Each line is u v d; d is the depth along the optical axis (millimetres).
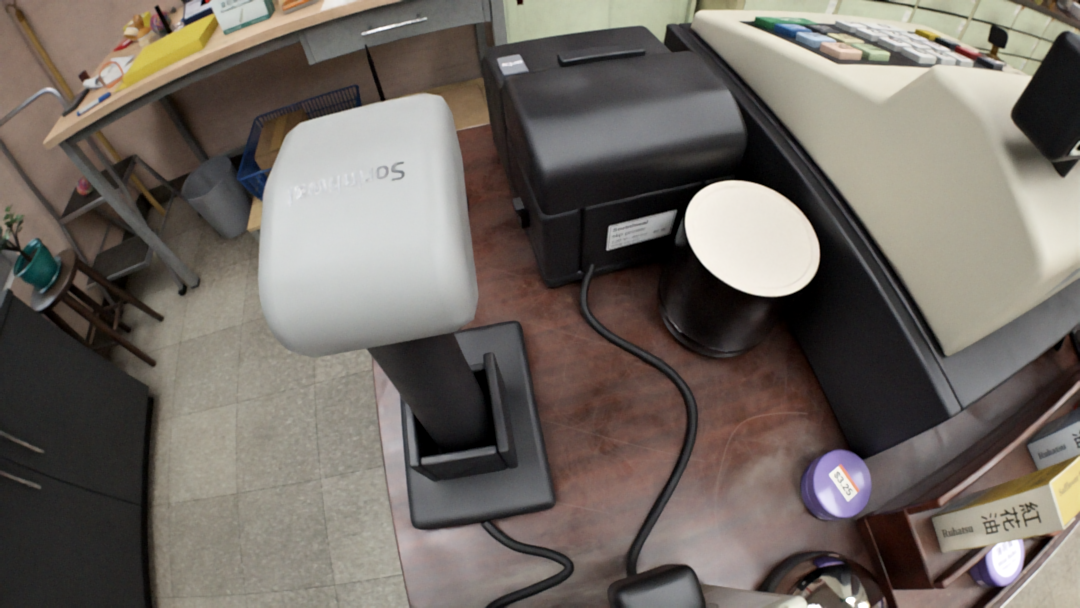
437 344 167
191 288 1500
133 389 1119
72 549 672
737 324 266
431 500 254
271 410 1259
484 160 422
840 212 250
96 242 1353
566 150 245
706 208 267
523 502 254
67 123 781
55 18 861
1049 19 1458
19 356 668
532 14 1433
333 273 117
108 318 1274
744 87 316
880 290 223
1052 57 94
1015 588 209
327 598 989
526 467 265
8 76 782
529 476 262
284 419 1246
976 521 166
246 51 908
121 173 1195
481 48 1717
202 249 1602
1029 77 169
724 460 280
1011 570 193
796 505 262
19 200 913
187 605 924
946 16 1445
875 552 233
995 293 158
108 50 1097
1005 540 145
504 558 251
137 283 1522
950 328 189
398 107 145
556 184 251
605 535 258
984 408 286
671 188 286
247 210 1614
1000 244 150
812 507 253
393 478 275
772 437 286
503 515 253
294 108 1567
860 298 240
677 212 308
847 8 1382
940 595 210
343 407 1271
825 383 290
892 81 215
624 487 273
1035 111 109
